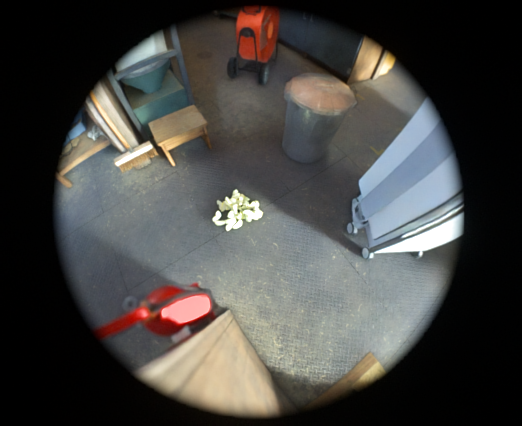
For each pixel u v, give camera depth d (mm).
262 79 1679
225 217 1171
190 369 262
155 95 1155
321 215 1196
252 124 1532
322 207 1221
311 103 927
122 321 296
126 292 959
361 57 1587
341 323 931
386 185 733
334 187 1290
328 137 1144
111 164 1331
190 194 1234
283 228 1151
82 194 1213
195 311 483
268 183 1288
